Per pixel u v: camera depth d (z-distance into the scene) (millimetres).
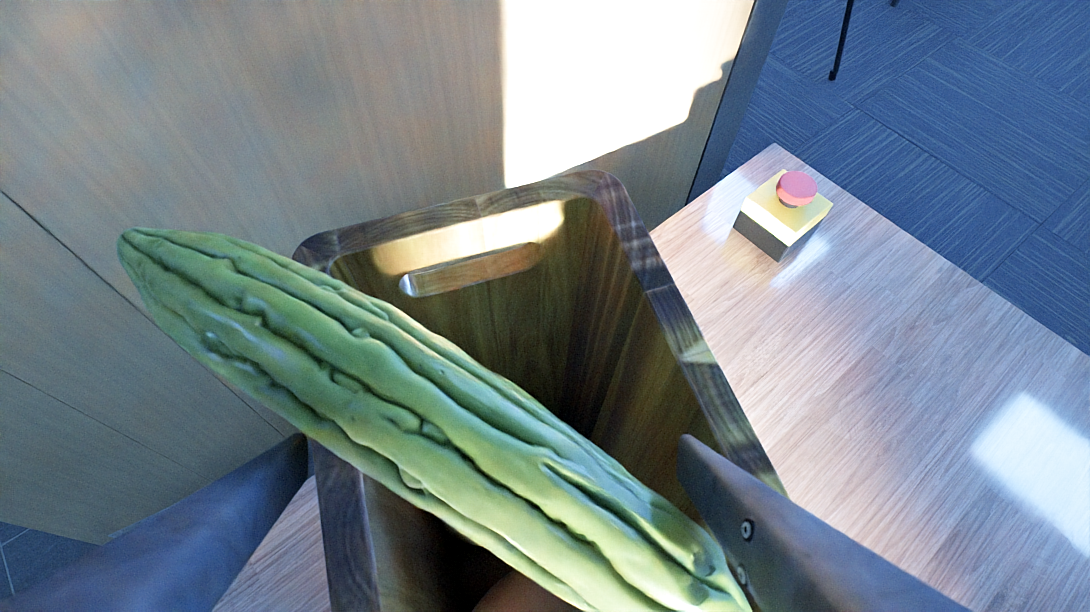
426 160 614
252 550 115
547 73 603
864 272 644
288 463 134
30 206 450
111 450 734
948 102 1862
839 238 669
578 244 308
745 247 661
